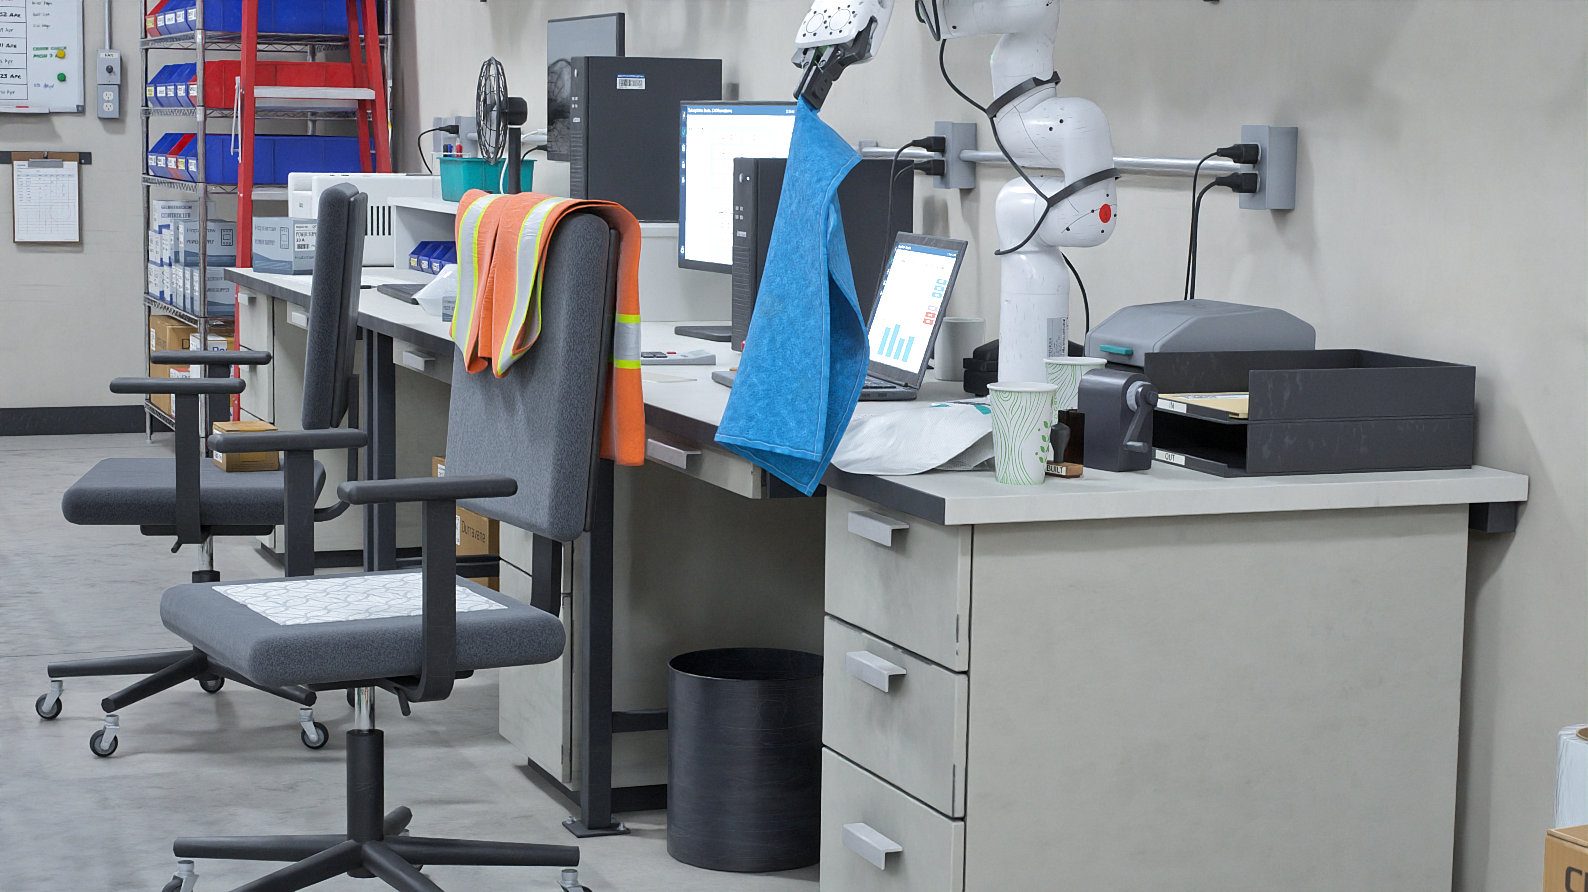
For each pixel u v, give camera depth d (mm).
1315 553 3158
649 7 6217
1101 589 3060
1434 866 3272
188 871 3903
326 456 6882
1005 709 3033
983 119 4590
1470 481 3189
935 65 4765
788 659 4377
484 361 3874
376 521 5762
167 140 9340
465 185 6746
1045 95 3663
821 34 3142
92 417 9732
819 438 3100
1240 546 3119
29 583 6628
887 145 4971
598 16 5961
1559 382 3166
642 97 5605
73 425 9711
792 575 4573
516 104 6460
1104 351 3531
